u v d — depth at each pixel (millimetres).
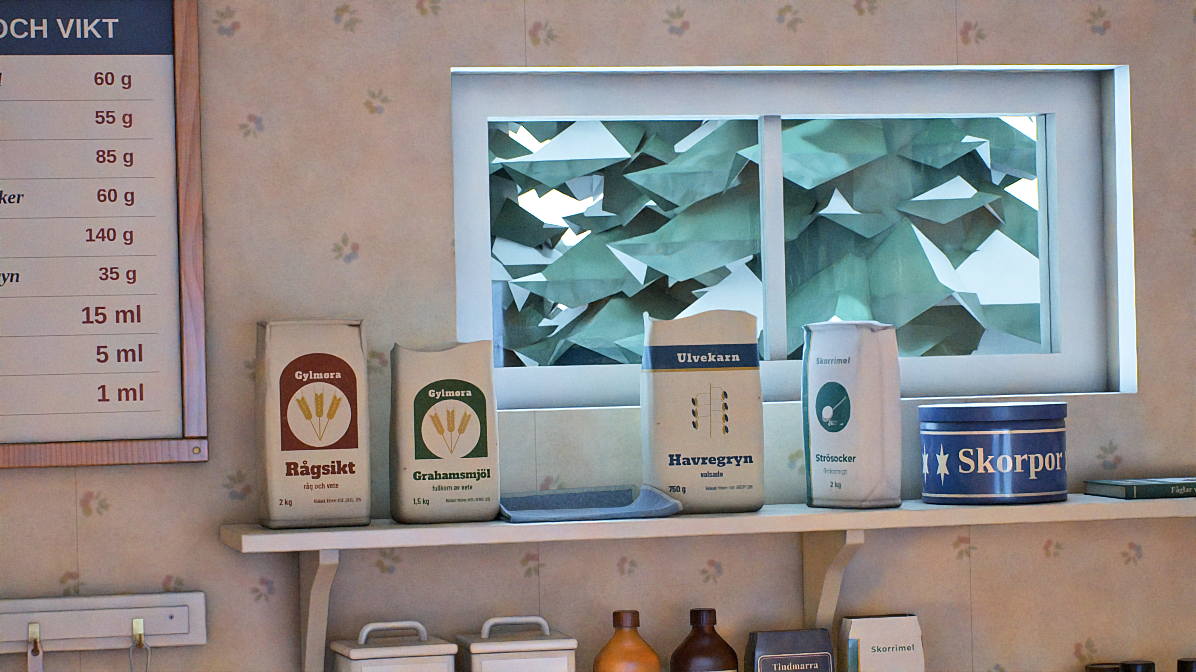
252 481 3547
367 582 3576
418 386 3437
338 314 3571
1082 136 3878
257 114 3552
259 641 3548
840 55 3709
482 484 3457
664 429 3504
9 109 3478
